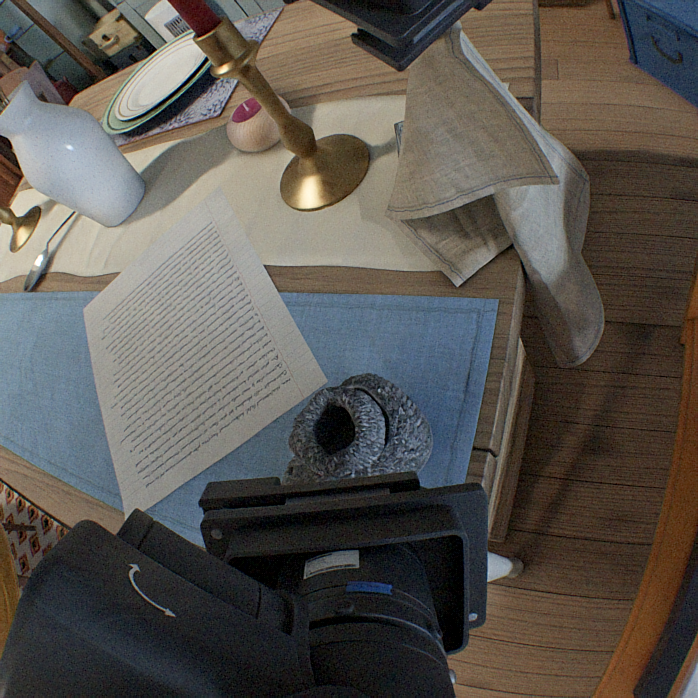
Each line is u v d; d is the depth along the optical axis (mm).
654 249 1041
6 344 651
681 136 1096
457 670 884
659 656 531
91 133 514
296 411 391
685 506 700
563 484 954
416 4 165
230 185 539
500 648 869
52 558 72
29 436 539
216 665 74
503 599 912
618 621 784
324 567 162
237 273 477
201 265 504
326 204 457
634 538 843
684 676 198
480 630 904
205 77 680
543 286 364
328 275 430
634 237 1074
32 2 1882
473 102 269
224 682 72
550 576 891
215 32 323
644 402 938
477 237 376
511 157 288
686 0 868
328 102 526
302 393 394
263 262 468
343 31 584
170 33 1679
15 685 61
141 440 449
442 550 190
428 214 346
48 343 589
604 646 772
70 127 491
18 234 753
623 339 1007
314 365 399
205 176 568
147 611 76
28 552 1548
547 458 989
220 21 326
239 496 203
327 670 114
